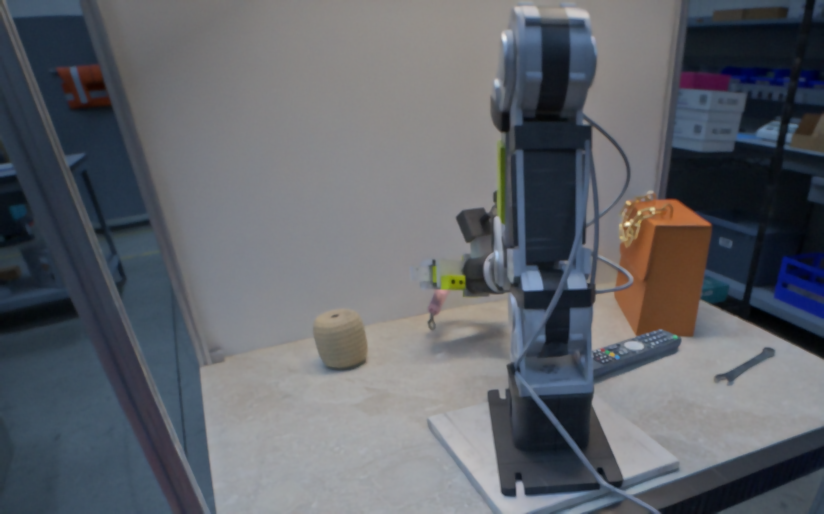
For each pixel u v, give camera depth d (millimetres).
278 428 688
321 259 845
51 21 4021
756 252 1536
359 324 789
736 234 2859
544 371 590
